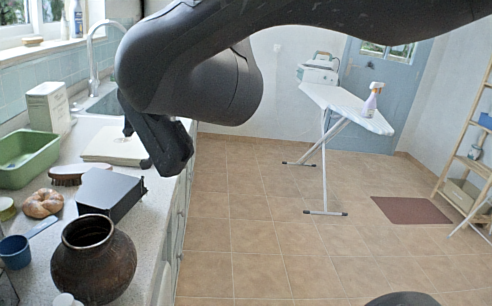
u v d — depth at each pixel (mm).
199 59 237
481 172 2219
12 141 744
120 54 265
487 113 2253
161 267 797
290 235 1982
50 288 427
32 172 665
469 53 2650
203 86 284
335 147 3501
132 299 438
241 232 1944
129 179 610
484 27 2437
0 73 797
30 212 552
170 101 276
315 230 2067
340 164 3164
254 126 3291
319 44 2905
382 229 2175
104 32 1646
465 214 2297
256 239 1901
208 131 3280
